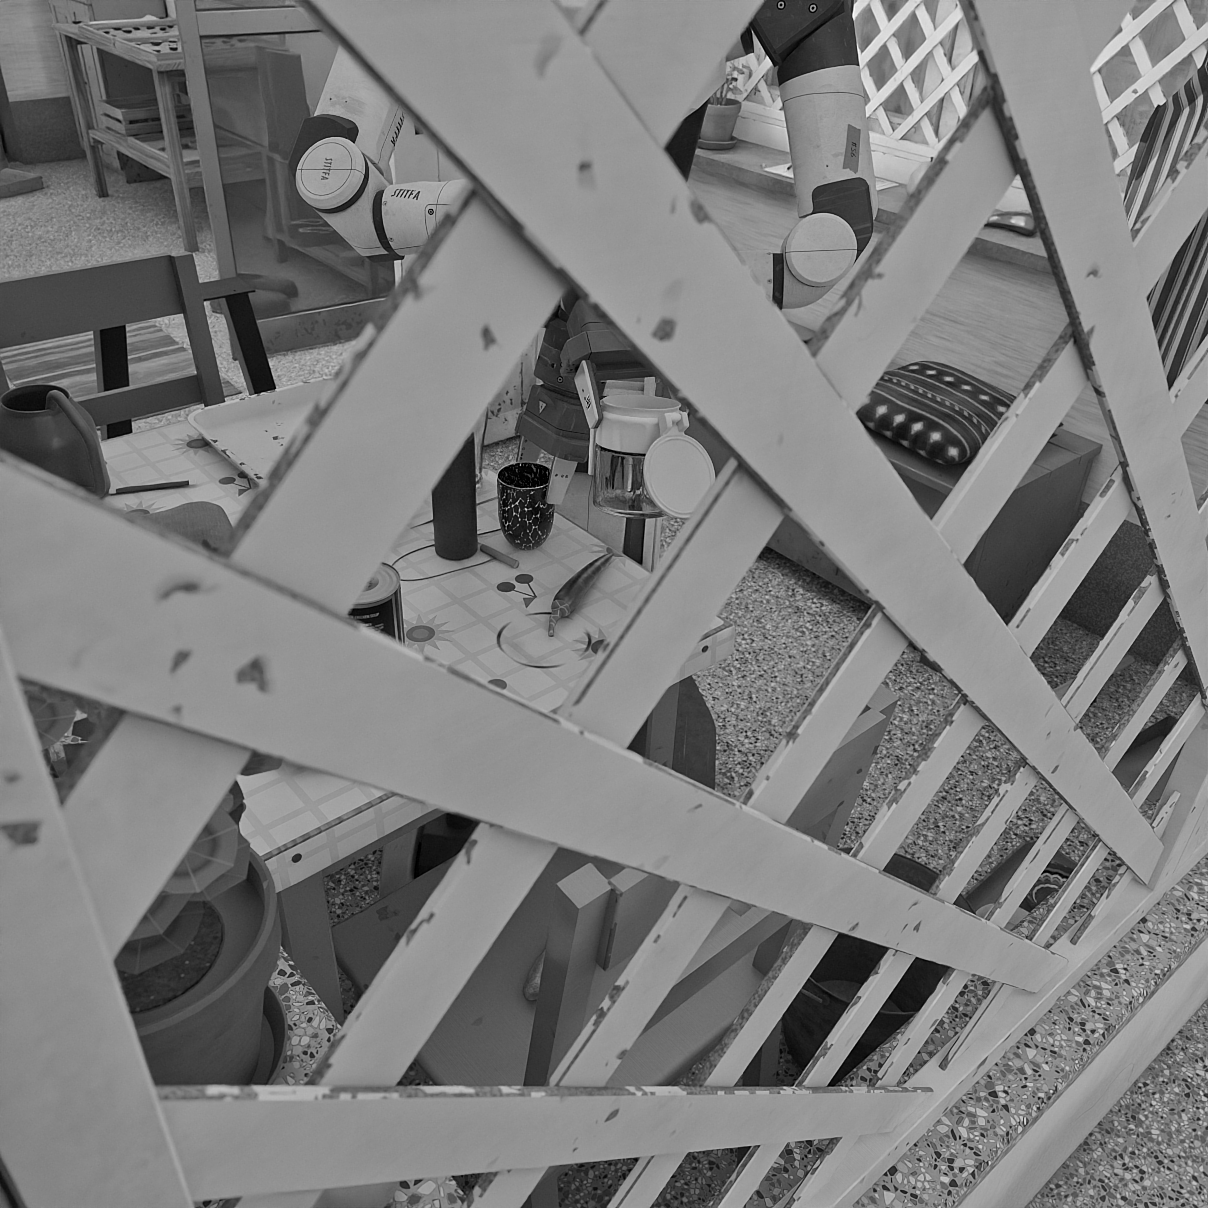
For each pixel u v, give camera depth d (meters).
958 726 0.713
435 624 1.301
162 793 0.326
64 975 0.311
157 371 3.654
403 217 1.172
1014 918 1.883
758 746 2.261
